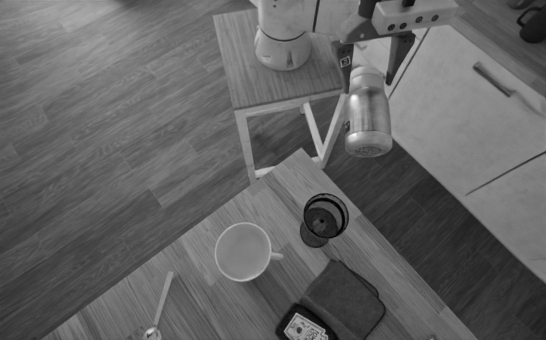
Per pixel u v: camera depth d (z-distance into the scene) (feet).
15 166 5.754
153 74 6.637
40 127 6.088
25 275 5.020
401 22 1.102
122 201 5.540
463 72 3.843
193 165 5.838
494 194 4.606
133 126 6.136
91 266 5.095
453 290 5.067
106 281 5.011
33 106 6.274
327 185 2.618
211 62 6.797
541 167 3.731
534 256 4.685
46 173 5.713
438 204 5.640
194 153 5.935
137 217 5.434
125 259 5.155
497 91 3.619
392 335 2.188
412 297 2.290
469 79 3.832
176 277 2.311
